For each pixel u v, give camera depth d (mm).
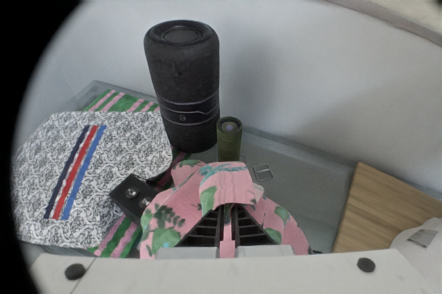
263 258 73
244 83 331
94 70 398
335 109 319
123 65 369
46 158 280
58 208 245
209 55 209
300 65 283
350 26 228
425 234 234
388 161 363
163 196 196
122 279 59
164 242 172
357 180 329
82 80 432
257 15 248
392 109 289
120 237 242
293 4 228
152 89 397
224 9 252
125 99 367
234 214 131
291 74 297
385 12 197
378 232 285
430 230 232
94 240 230
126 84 406
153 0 262
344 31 234
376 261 74
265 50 281
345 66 266
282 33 257
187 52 194
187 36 212
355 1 199
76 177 272
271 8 238
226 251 148
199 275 64
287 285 63
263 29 260
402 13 194
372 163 378
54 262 60
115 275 60
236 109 377
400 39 220
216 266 68
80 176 274
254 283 63
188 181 210
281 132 387
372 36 228
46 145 291
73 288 53
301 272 68
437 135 294
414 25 196
